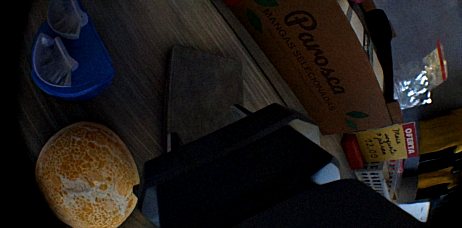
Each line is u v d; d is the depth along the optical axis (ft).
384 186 1.341
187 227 0.209
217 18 0.985
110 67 0.493
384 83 1.142
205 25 0.930
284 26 0.954
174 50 0.753
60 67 0.369
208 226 0.199
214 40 0.943
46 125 0.421
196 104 0.761
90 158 0.405
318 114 1.213
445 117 3.827
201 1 0.946
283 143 0.320
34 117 0.393
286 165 0.272
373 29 1.318
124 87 0.643
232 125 0.403
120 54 0.655
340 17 0.779
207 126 0.768
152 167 0.337
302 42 0.960
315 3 0.799
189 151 0.359
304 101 1.205
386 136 1.260
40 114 0.412
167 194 0.274
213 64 0.852
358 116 1.055
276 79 1.144
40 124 0.405
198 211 0.231
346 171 1.452
